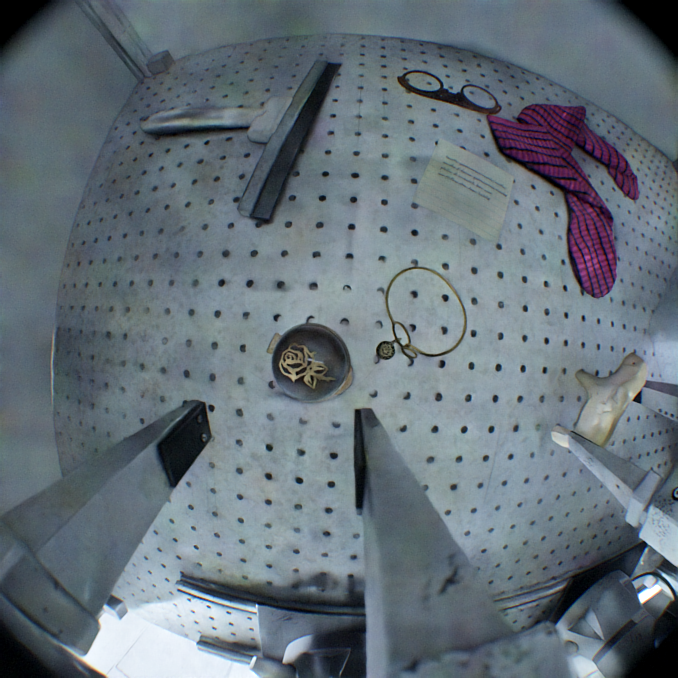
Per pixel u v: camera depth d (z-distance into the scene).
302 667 0.136
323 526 0.205
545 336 0.201
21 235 0.157
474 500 0.200
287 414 0.210
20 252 0.161
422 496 0.052
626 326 0.195
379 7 0.173
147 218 0.223
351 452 0.207
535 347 0.202
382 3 0.166
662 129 0.148
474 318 0.205
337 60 0.221
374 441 0.075
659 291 0.192
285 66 0.224
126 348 0.219
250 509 0.208
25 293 0.178
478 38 0.188
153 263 0.221
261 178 0.199
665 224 0.192
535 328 0.202
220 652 0.184
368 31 0.216
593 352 0.198
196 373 0.215
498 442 0.201
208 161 0.222
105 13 0.093
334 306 0.211
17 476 0.150
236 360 0.213
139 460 0.060
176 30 0.181
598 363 0.197
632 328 0.195
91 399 0.220
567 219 0.203
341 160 0.215
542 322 0.202
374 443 0.074
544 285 0.209
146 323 0.219
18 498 0.142
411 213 0.211
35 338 0.198
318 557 0.204
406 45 0.219
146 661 0.295
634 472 0.095
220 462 0.211
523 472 0.198
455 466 0.202
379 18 0.192
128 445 0.063
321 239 0.213
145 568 0.211
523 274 0.204
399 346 0.208
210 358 0.214
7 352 0.158
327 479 0.207
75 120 0.171
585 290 0.198
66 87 0.131
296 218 0.215
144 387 0.217
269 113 0.202
